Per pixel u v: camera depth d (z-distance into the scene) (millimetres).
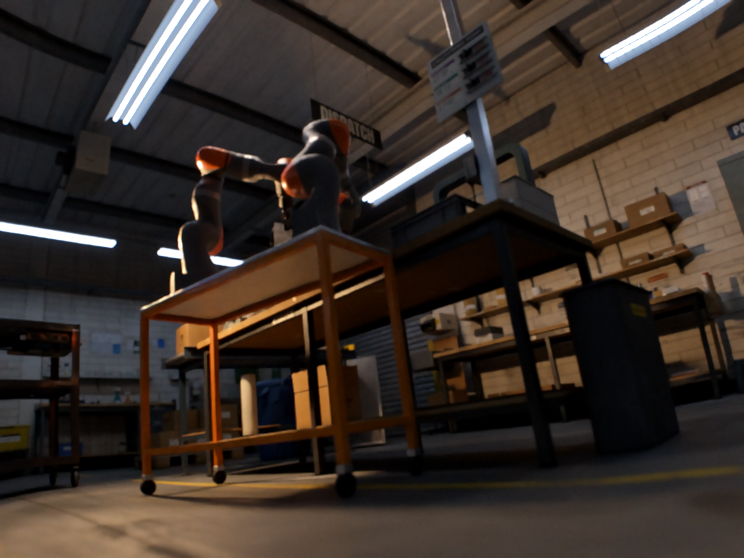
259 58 4549
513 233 1670
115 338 7044
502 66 5073
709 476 815
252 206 7451
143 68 3101
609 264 4576
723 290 3813
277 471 2747
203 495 1826
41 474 5300
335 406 1409
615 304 1505
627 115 4568
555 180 5079
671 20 3238
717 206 3902
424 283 2320
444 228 1731
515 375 5172
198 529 1055
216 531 1016
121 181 6228
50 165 5557
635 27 4541
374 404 4454
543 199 2019
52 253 6681
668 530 559
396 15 4273
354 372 2735
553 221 2028
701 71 4062
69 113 4747
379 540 783
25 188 5917
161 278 7842
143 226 7587
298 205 7393
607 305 1517
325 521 1016
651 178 4356
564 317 4845
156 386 7286
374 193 5318
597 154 4769
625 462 1220
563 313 4857
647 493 796
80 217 6961
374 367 4553
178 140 5586
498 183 1650
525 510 856
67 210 6688
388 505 1121
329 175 1855
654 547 508
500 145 5636
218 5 2687
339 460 1369
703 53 4062
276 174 2378
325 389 2585
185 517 1260
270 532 956
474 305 5425
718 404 2652
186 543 897
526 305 5143
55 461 2647
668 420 1564
